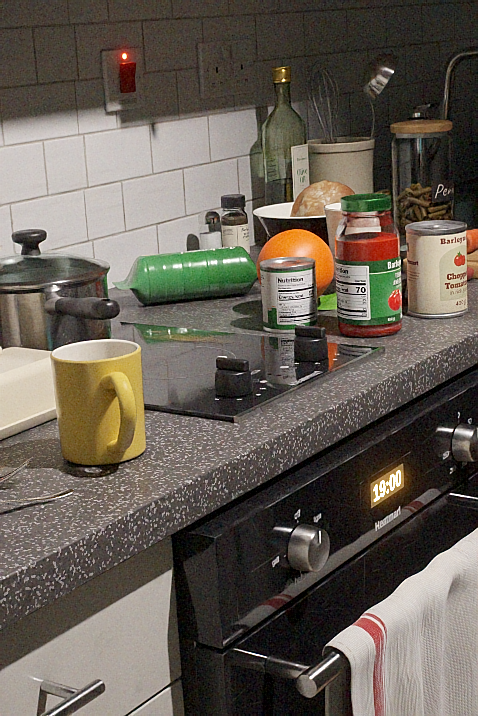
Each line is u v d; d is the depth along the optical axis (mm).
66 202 1872
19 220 1799
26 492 1117
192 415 1304
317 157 2238
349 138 2327
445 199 2173
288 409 1309
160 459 1182
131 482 1127
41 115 1815
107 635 1082
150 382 1414
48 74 1819
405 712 1297
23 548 997
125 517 1054
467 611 1402
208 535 1127
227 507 1188
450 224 1683
